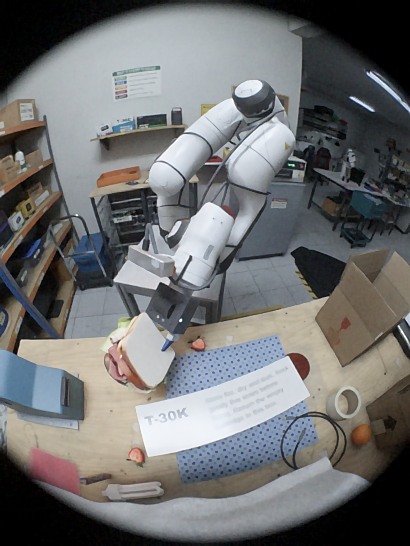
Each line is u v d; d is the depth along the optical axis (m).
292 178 1.563
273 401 0.309
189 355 0.511
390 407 0.251
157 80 1.099
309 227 2.770
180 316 0.361
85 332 1.462
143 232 2.146
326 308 0.525
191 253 0.371
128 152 1.517
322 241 2.499
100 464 0.265
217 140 0.455
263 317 0.602
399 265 0.436
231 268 2.065
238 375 0.467
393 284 0.463
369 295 0.353
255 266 2.091
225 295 1.801
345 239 2.584
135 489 0.214
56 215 1.711
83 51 0.670
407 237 2.942
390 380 0.376
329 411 0.352
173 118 1.237
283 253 2.189
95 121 1.221
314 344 0.520
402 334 0.445
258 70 1.120
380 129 3.622
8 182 0.776
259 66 1.087
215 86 1.224
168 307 0.359
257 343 0.535
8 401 0.210
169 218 0.618
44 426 0.297
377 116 3.259
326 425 0.335
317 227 2.790
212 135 0.441
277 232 1.923
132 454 0.290
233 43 0.898
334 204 2.715
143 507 0.052
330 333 0.508
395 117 2.341
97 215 1.377
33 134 1.052
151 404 0.307
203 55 0.982
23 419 0.282
